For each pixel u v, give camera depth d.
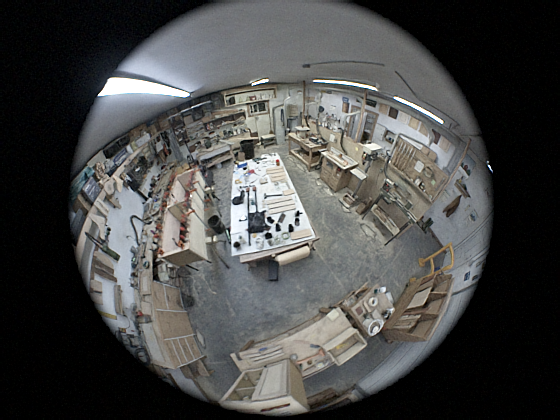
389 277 1.723
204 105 3.347
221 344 1.115
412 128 1.854
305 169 4.080
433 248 1.764
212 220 2.589
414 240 2.106
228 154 4.296
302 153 4.332
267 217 1.938
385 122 2.576
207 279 1.958
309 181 3.676
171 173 3.179
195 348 0.839
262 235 1.817
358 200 3.127
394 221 2.256
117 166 0.933
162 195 2.345
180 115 3.022
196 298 1.665
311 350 0.763
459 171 0.874
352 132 4.119
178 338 0.754
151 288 0.977
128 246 1.187
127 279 0.815
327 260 2.190
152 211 2.007
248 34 0.243
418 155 1.285
